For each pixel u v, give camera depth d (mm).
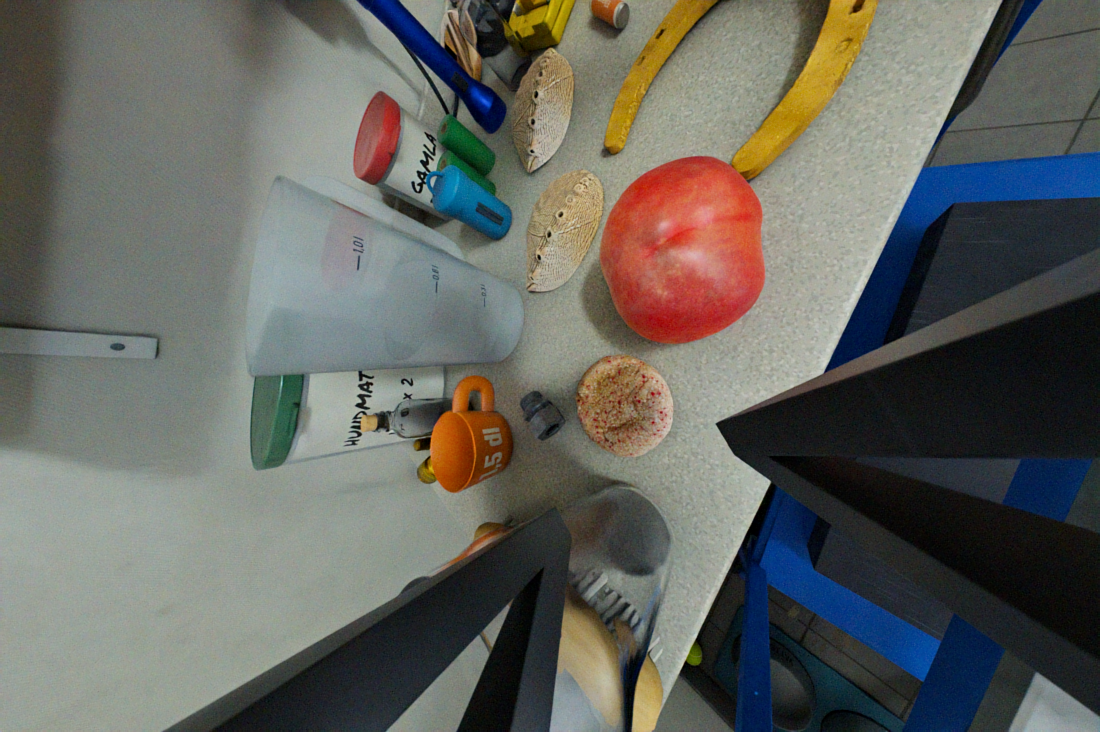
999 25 186
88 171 236
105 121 234
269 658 494
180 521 350
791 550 643
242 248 313
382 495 554
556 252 233
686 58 201
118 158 244
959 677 119
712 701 829
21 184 218
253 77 281
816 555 556
